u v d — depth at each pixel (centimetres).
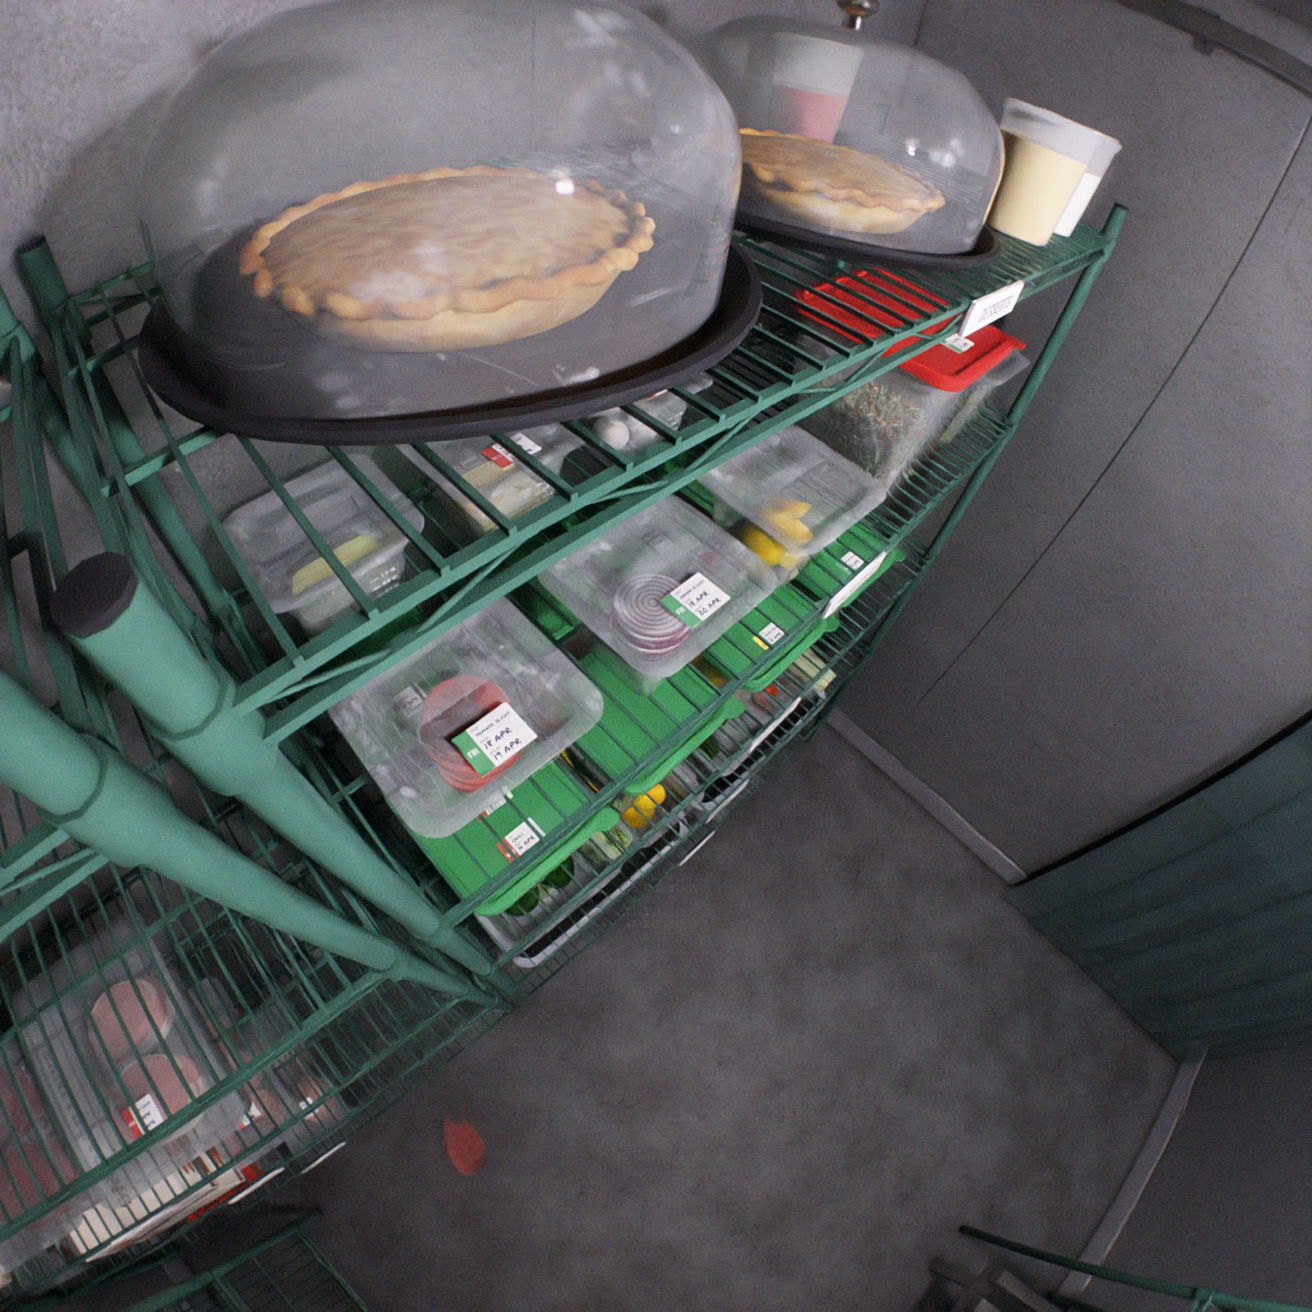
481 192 31.3
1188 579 95.5
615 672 83.3
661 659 60.8
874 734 195.2
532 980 155.7
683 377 25.0
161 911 43.9
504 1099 136.6
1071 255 56.2
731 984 158.4
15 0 17.3
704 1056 146.6
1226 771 105.5
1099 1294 87.8
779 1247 116.2
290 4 31.1
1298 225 50.8
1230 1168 88.0
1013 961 162.7
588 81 53.4
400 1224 114.0
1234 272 63.2
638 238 28.2
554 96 52.5
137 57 26.6
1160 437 87.8
